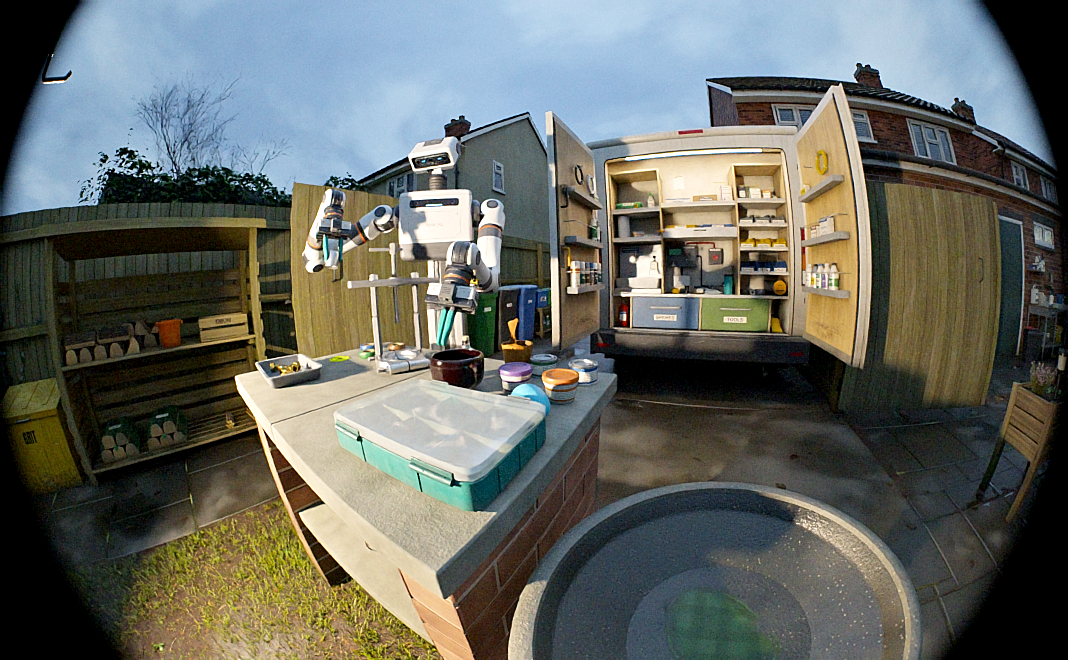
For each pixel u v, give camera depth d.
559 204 1.832
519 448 0.340
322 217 0.870
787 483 1.069
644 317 2.635
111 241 0.686
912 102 2.438
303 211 1.616
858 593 0.121
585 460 0.615
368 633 0.525
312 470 0.308
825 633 0.109
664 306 2.539
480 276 0.810
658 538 0.345
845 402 1.460
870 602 0.096
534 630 0.195
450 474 0.266
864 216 0.957
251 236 1.524
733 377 2.668
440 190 1.102
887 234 1.198
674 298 2.490
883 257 1.240
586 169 2.275
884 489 0.701
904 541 0.381
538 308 5.079
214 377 1.585
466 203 1.119
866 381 1.358
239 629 0.323
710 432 1.737
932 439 0.756
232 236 1.527
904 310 1.152
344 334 1.946
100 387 0.700
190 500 0.757
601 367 3.365
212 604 0.345
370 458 0.335
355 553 0.546
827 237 1.244
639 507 0.379
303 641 0.407
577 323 2.130
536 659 0.166
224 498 0.893
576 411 0.520
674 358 2.386
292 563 0.694
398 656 0.470
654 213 2.596
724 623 0.194
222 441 1.366
